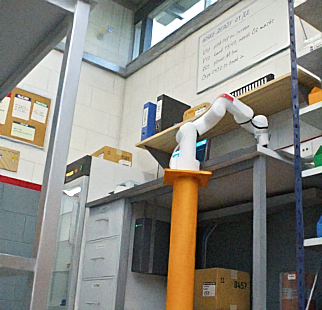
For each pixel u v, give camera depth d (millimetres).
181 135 2332
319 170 1973
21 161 3895
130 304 2787
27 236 3773
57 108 1034
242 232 2908
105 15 4818
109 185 3512
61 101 1029
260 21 3262
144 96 4363
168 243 2884
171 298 2042
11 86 1497
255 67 3205
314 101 2106
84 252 3177
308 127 2695
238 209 2761
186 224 2141
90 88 4491
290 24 2339
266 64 3122
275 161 2163
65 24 1181
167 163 3688
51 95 4215
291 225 2614
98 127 4441
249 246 2830
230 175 2398
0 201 3707
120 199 2961
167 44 4166
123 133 4510
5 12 1195
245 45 3330
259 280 1902
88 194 3386
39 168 3979
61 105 1026
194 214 2178
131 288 2817
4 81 1553
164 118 3467
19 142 3921
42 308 893
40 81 4180
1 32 1283
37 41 1316
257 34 3253
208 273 2595
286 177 2368
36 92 4130
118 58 4787
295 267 2518
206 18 3769
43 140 4048
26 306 895
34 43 1326
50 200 958
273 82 2579
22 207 3806
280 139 2849
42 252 921
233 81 3360
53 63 4306
